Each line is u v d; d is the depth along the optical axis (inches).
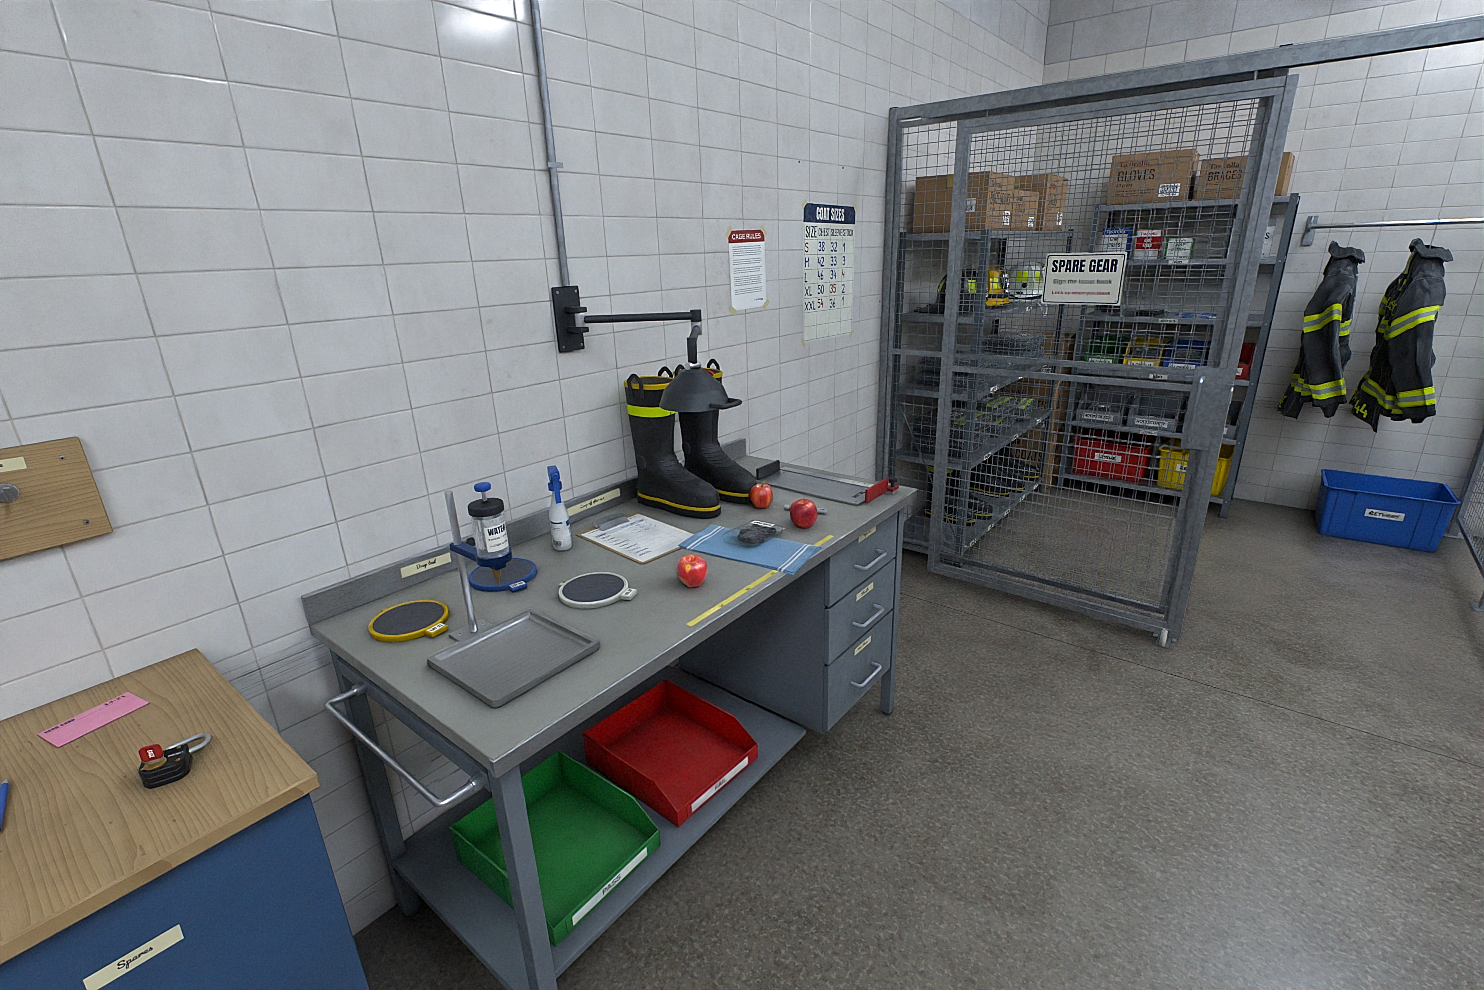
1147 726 97.34
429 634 58.10
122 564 50.44
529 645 56.33
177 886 37.05
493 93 65.70
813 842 80.06
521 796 47.87
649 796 74.42
